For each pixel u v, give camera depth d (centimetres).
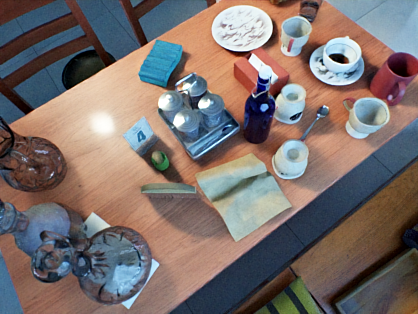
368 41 86.0
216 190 70.8
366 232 94.7
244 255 135.6
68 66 145.1
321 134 75.4
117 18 205.2
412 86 78.7
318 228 137.6
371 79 80.7
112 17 206.1
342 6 191.8
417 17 182.8
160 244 67.8
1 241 71.3
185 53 90.1
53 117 84.7
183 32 93.7
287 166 67.1
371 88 78.5
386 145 151.1
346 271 90.7
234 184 71.9
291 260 120.6
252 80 76.8
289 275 91.6
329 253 93.2
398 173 126.8
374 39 86.1
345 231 95.4
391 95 75.3
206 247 66.7
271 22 89.3
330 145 74.0
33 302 65.1
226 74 85.6
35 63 105.4
